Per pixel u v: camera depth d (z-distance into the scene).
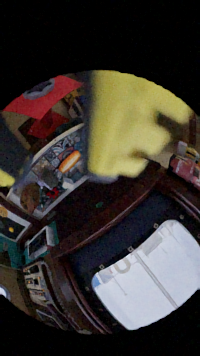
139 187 0.278
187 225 0.150
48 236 0.301
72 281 0.191
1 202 0.201
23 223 0.381
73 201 0.415
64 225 0.345
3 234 0.286
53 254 0.266
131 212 0.296
